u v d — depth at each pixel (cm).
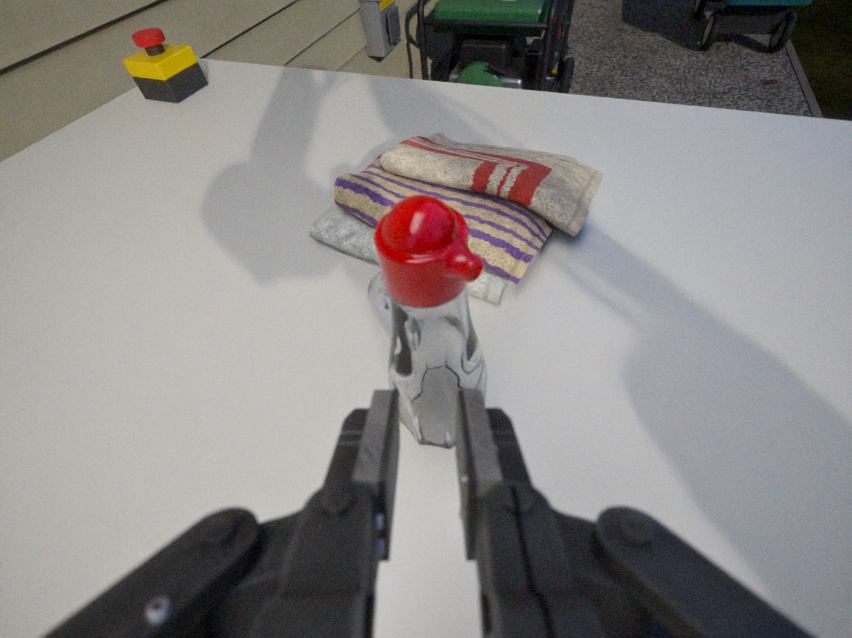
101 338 32.8
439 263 14.0
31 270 38.7
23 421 28.5
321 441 26.0
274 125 53.4
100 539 23.3
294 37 116.7
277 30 110.7
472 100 53.7
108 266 38.2
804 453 23.4
